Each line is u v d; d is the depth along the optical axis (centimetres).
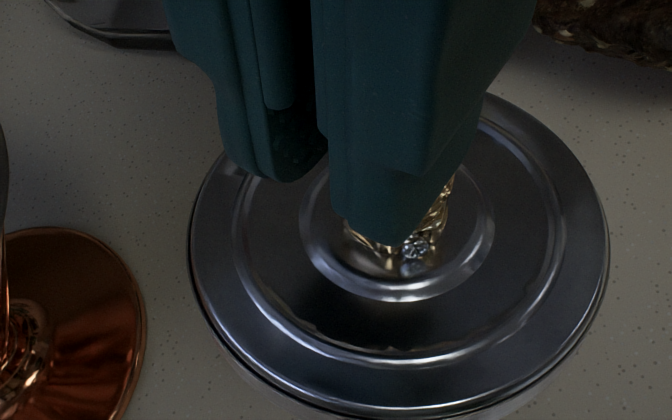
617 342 21.9
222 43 9.9
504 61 10.5
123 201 28.7
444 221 15.5
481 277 15.1
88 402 24.9
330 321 14.7
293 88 10.6
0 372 25.0
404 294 14.8
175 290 26.4
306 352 14.3
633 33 20.5
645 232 23.0
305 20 10.5
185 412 24.3
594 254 15.3
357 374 14.0
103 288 26.7
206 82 30.2
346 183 11.1
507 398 14.0
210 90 30.0
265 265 15.4
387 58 8.4
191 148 29.0
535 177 16.4
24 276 27.8
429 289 14.9
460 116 9.8
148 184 28.7
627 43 20.9
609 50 22.6
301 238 15.8
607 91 25.4
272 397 14.6
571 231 15.6
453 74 8.8
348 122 9.7
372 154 9.9
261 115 11.0
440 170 11.9
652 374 21.2
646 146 24.2
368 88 8.9
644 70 25.4
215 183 16.6
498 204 16.1
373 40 8.3
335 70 9.2
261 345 14.4
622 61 25.8
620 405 21.1
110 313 26.1
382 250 15.1
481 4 8.4
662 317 21.8
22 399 25.5
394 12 7.8
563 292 14.8
